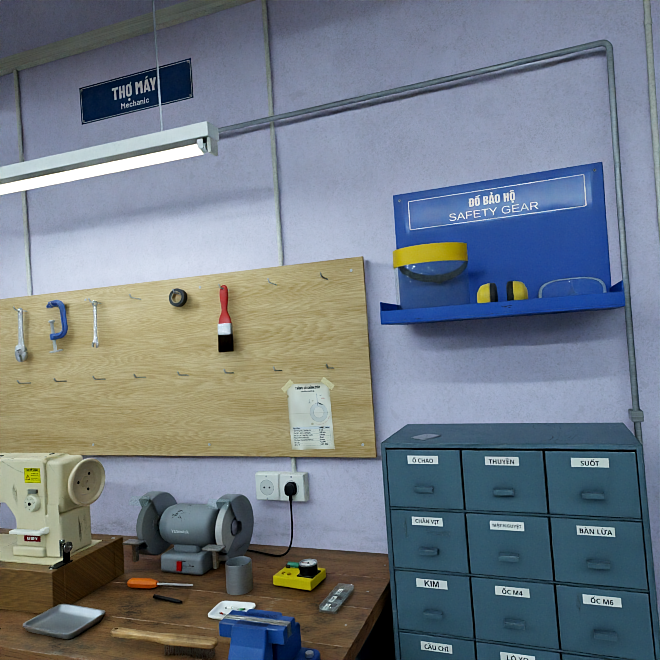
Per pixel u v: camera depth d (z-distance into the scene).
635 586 1.214
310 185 1.825
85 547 1.650
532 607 1.286
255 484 1.895
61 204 2.191
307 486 1.815
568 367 1.555
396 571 1.396
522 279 1.592
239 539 1.687
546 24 1.577
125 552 1.903
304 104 1.833
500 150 1.618
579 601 1.252
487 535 1.320
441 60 1.678
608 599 1.232
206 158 1.963
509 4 1.611
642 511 1.210
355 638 1.260
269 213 1.877
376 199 1.747
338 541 1.791
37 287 2.234
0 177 1.716
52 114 2.205
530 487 1.287
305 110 1.780
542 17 1.580
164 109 2.023
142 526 1.726
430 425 1.635
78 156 1.612
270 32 1.875
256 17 1.893
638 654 1.213
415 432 1.533
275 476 1.829
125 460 2.084
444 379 1.674
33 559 1.584
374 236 1.749
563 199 1.555
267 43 1.861
